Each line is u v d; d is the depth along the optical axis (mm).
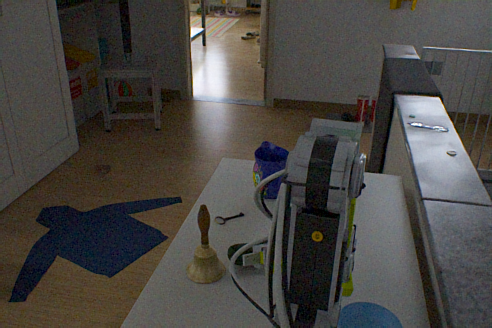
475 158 3245
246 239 1075
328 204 504
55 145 2933
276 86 4042
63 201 2625
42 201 2620
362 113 3646
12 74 2480
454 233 1011
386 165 2001
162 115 3882
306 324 580
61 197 2663
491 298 830
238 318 856
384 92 2198
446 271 895
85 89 3662
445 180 1229
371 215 1180
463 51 2656
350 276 776
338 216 552
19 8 2485
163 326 836
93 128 3592
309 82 3970
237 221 1141
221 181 1324
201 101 4227
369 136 3565
